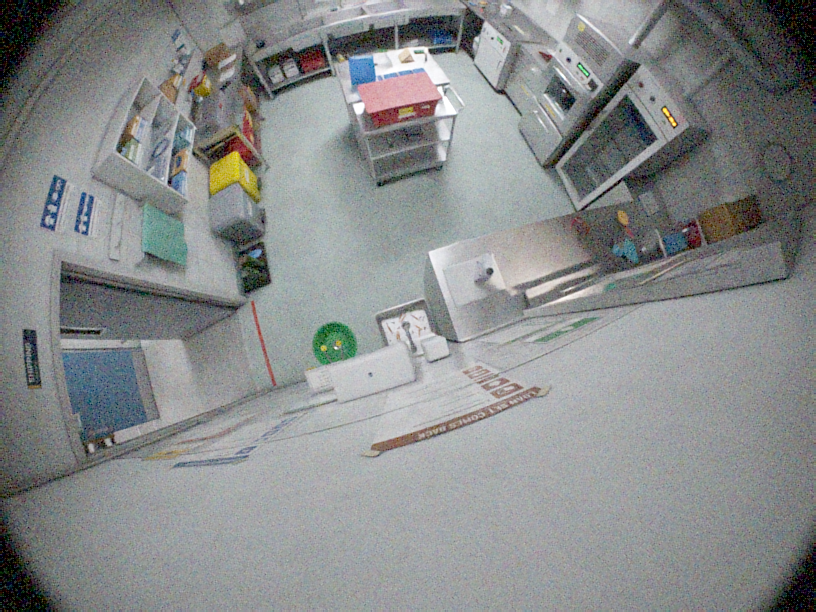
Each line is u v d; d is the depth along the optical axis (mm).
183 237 1542
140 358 2377
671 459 117
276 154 2686
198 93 1689
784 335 91
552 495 160
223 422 1083
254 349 2506
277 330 2525
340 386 866
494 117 2752
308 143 2697
